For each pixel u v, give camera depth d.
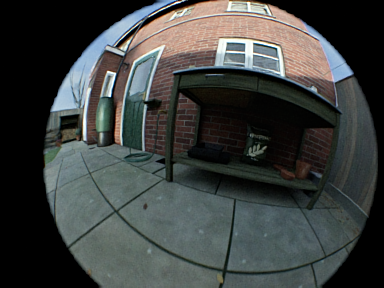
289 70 0.606
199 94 0.675
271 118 0.882
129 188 0.538
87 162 0.615
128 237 0.236
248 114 0.942
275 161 0.990
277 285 0.096
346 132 0.390
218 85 0.479
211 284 0.148
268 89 0.406
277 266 0.180
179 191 0.656
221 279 0.167
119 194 0.448
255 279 0.151
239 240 0.343
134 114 1.356
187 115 1.116
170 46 0.825
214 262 0.238
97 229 0.170
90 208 0.231
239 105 0.820
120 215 0.322
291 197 0.686
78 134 1.470
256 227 0.415
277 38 0.416
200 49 0.789
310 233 0.283
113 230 0.224
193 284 0.142
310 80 0.535
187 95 0.685
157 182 0.705
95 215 0.222
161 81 1.060
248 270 0.196
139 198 0.486
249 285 0.132
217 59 0.838
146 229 0.315
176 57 0.892
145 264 0.164
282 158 0.957
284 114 0.791
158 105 1.160
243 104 0.762
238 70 0.400
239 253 0.277
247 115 0.948
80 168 0.453
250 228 0.411
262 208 0.566
